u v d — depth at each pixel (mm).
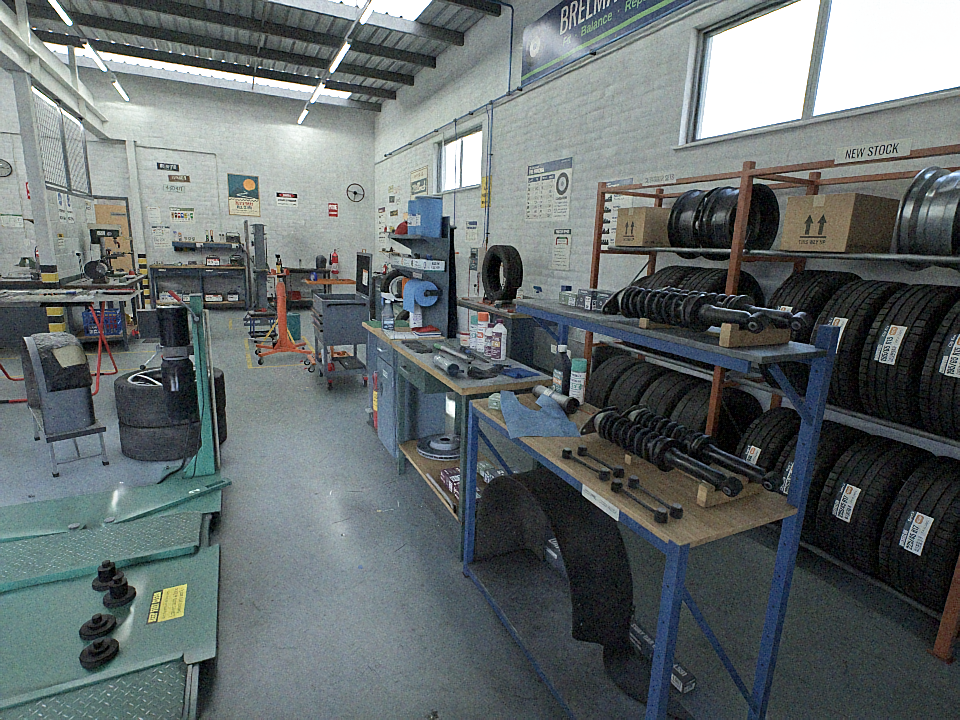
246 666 1822
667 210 3399
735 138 3331
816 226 2380
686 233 3085
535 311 2032
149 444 3359
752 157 3242
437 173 8263
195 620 1896
